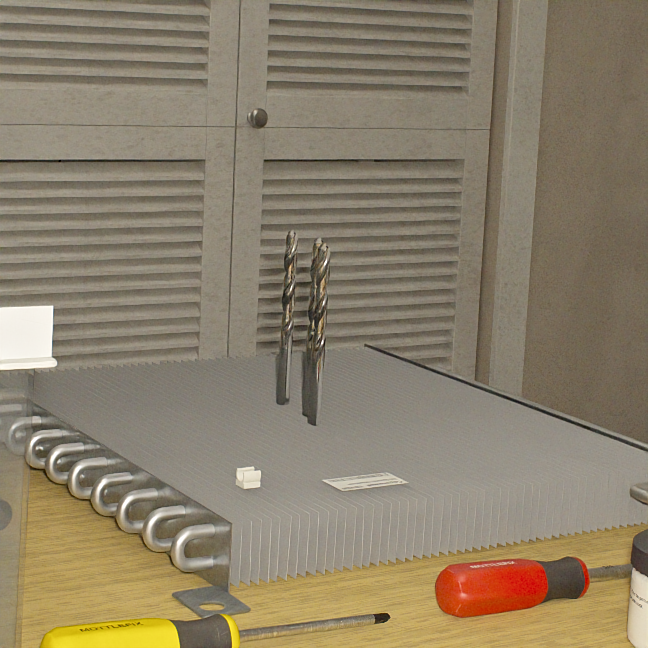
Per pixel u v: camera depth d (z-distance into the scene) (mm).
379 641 902
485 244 3134
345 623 902
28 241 2644
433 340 3105
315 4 2847
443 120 3027
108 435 1147
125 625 833
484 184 3102
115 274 2734
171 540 1003
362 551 1022
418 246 3049
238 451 1112
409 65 2973
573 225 3195
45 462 1121
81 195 2678
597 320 3269
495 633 922
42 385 1278
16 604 933
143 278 2775
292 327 1239
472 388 1344
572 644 910
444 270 3093
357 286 3000
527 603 961
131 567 1006
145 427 1173
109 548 1040
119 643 820
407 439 1172
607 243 3248
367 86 2950
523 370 3190
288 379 1243
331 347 2986
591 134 3180
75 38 2627
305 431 1177
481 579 939
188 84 2757
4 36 2565
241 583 986
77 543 1047
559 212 3171
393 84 2985
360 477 1059
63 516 1103
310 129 2881
